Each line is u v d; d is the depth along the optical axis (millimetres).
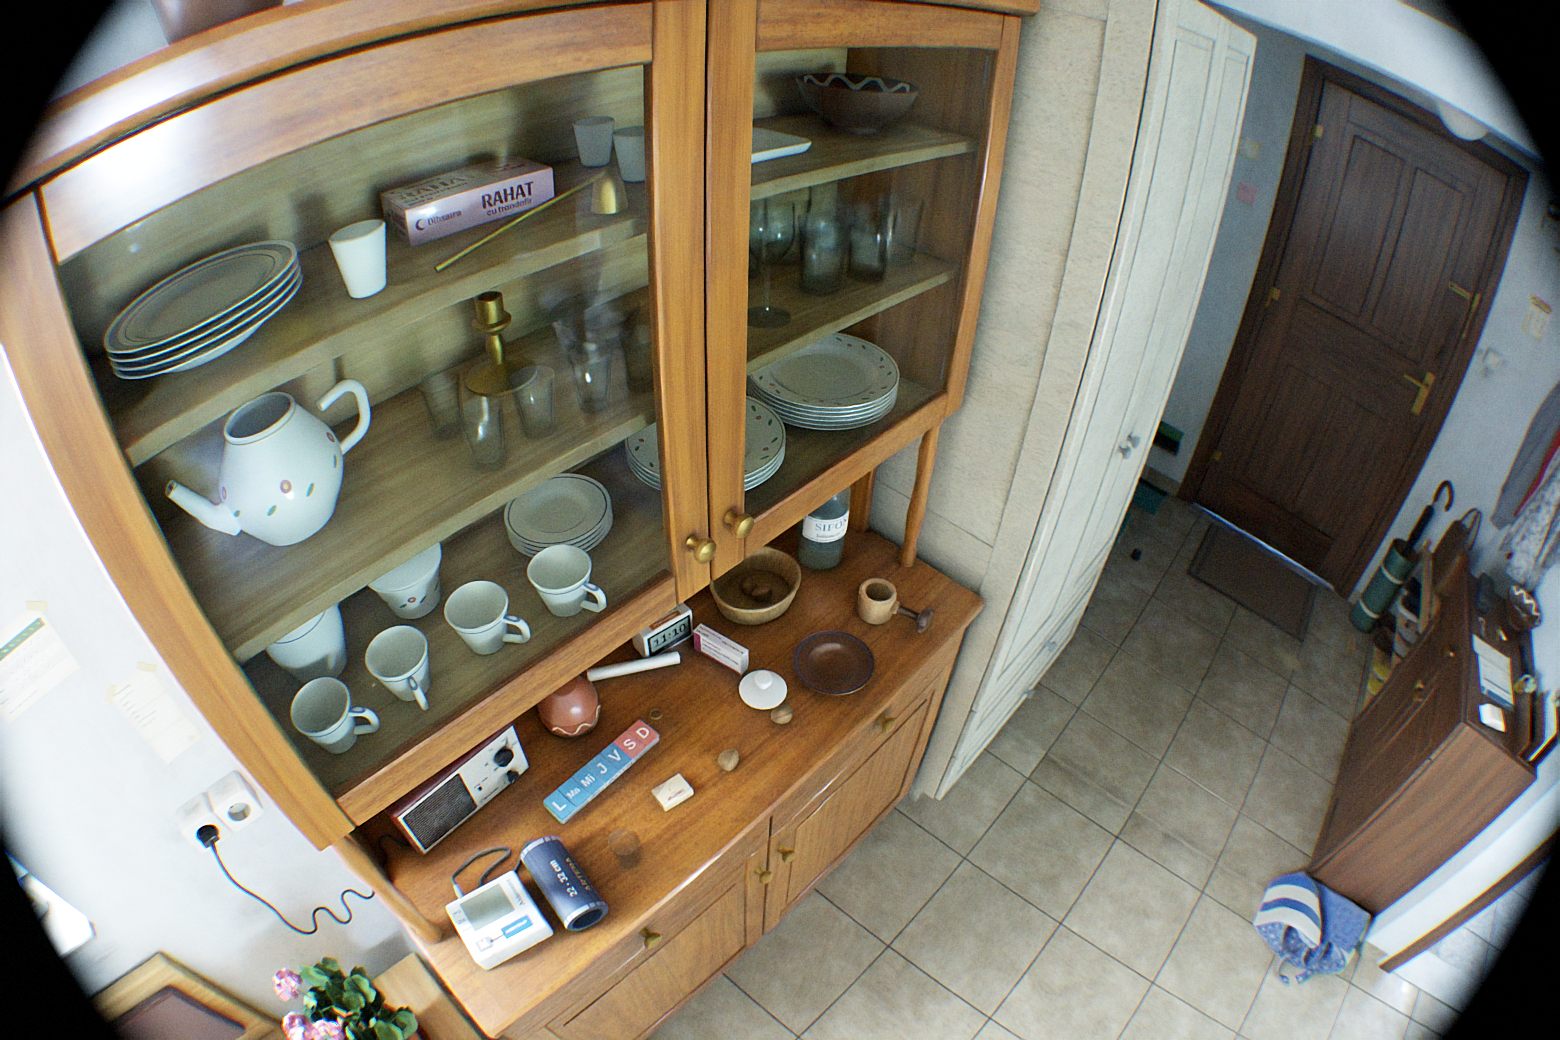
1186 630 2509
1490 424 1838
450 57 388
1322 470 2524
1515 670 1239
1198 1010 1456
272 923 941
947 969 1626
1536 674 1213
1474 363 1812
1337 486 2495
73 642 543
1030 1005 1533
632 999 1175
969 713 1671
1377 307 2062
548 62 443
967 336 1148
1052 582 1603
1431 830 1271
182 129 276
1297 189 2094
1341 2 737
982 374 1231
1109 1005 1508
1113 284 987
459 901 882
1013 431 1241
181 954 782
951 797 2020
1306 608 2573
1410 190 1748
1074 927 1695
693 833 1050
